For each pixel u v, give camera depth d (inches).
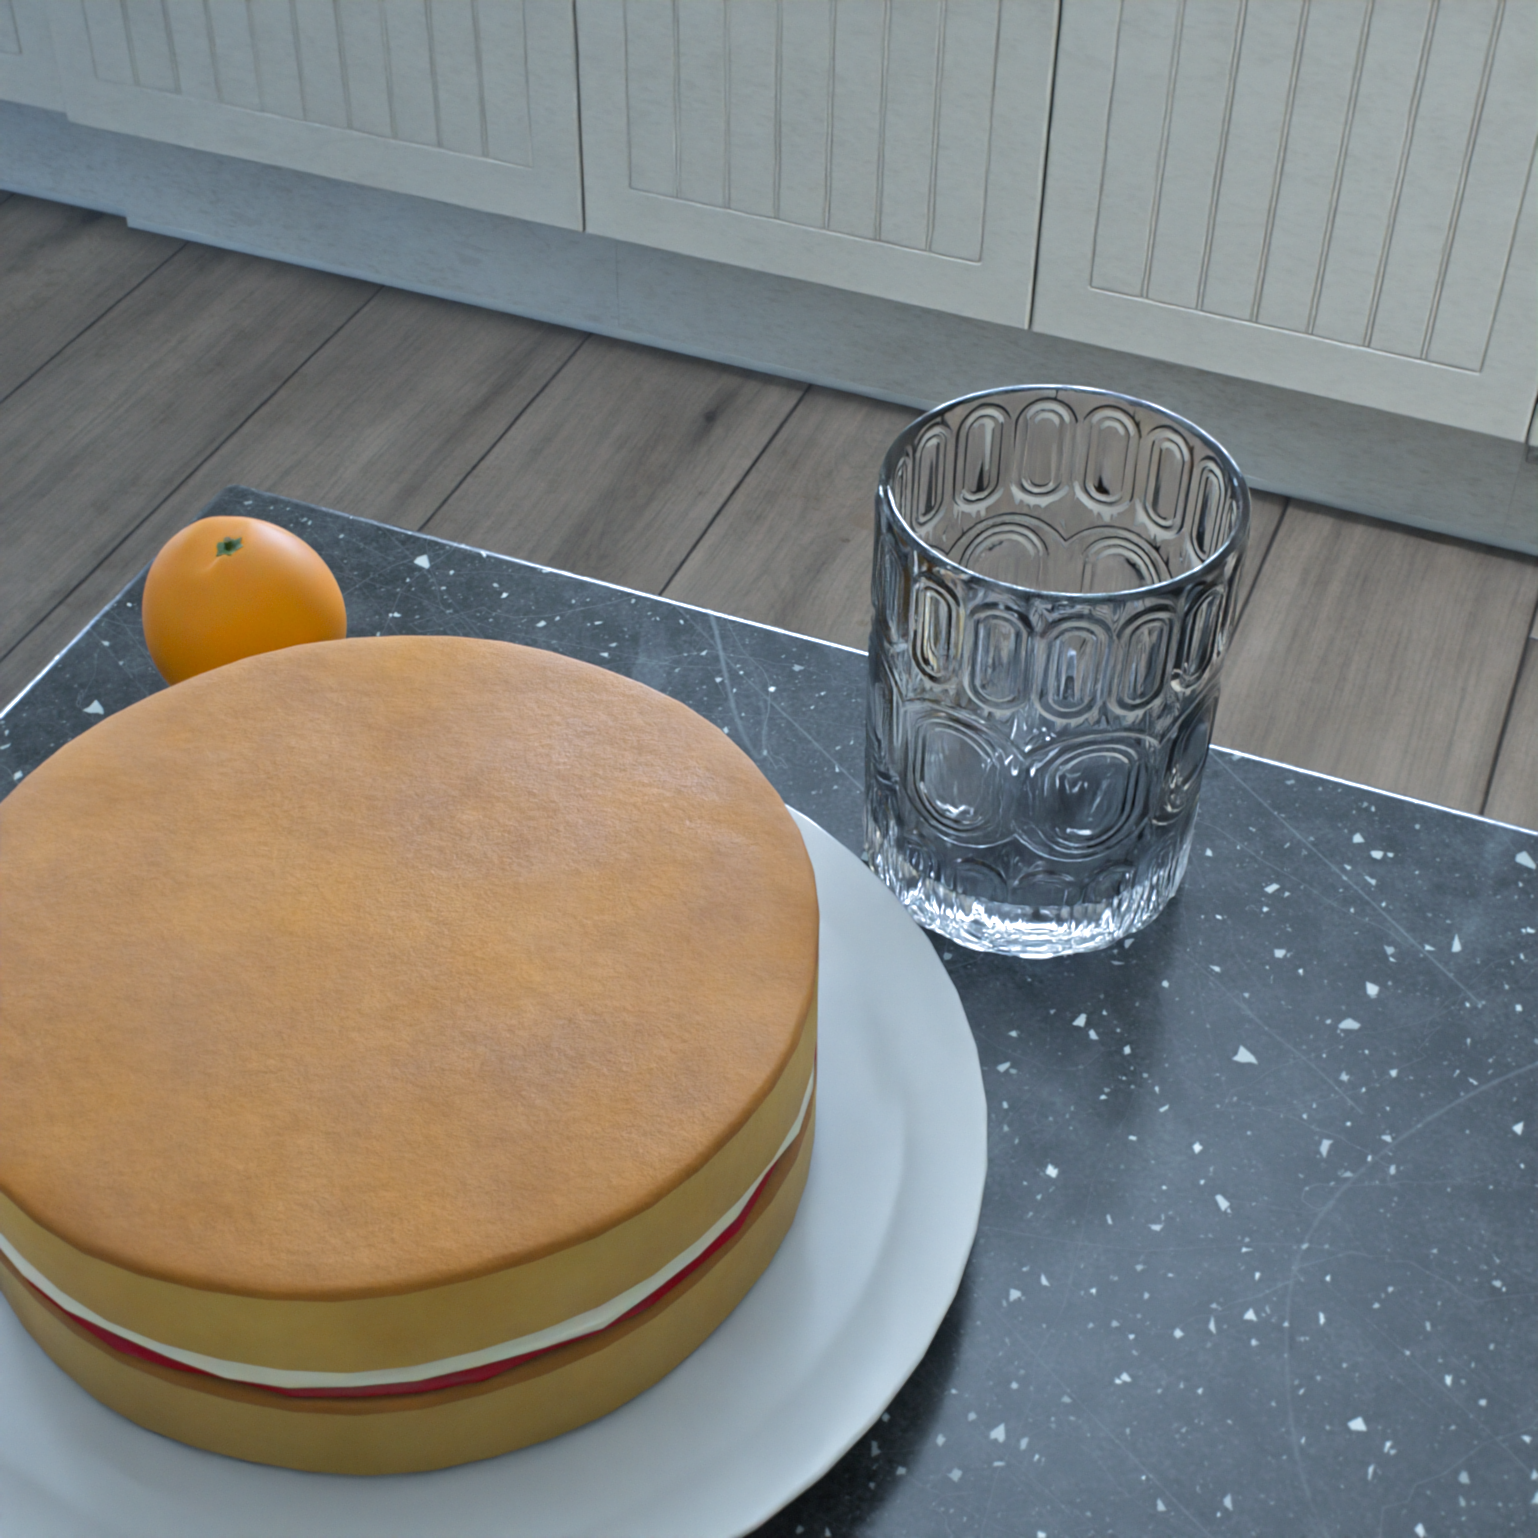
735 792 18.45
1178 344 82.27
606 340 95.15
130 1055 16.32
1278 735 77.71
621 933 17.22
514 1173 15.66
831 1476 17.33
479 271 95.91
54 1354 16.97
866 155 82.30
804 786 22.87
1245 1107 19.96
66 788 18.40
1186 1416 17.73
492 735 18.83
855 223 84.25
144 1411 16.54
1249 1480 17.33
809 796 22.76
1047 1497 17.22
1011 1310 18.43
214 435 89.95
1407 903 21.77
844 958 20.28
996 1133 19.73
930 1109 18.99
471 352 94.41
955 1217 18.12
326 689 19.28
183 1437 16.57
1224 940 21.40
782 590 83.15
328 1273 15.09
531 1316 15.69
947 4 77.47
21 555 84.28
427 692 19.25
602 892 17.51
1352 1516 17.12
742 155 84.26
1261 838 22.40
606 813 18.16
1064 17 76.18
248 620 22.19
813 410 91.55
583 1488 16.49
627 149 86.03
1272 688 79.48
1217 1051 20.42
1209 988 20.97
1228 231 78.77
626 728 18.97
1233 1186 19.34
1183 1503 17.19
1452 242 75.98
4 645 80.52
